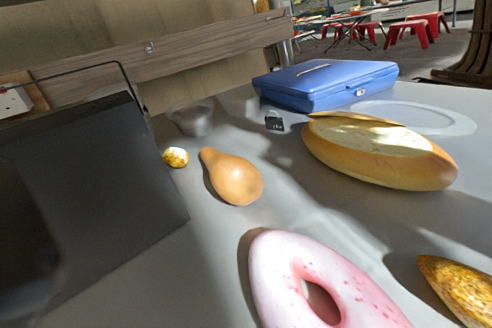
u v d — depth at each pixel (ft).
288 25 1.790
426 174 0.541
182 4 2.029
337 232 0.540
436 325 0.359
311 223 0.578
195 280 0.511
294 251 0.450
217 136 1.165
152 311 0.472
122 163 0.548
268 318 0.370
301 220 0.593
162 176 0.608
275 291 0.396
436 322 0.363
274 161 0.856
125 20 1.856
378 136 0.698
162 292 0.503
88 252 0.542
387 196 0.601
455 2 8.299
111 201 0.550
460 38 7.040
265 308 0.382
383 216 0.551
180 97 2.190
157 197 0.610
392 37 8.028
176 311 0.462
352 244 0.506
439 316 0.368
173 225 0.650
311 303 0.423
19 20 1.506
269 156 0.894
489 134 0.728
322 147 0.729
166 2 1.998
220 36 1.590
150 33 1.950
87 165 0.510
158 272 0.549
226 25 1.589
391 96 1.135
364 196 0.617
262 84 1.447
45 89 1.258
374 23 9.007
